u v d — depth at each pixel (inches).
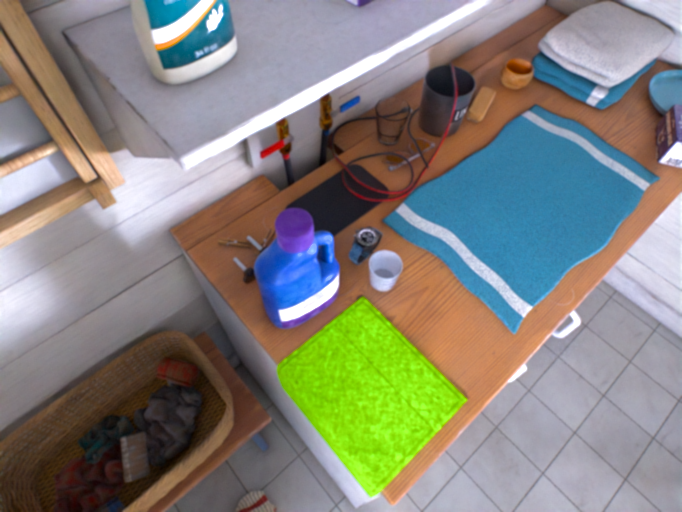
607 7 49.20
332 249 29.61
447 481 58.84
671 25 49.07
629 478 59.37
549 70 47.40
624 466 60.17
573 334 70.54
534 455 60.75
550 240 37.21
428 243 36.67
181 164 17.93
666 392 65.74
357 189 39.94
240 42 21.92
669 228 62.41
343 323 32.82
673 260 64.72
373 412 29.39
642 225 38.45
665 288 68.31
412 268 35.70
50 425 41.40
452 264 35.66
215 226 37.67
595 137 44.01
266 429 62.02
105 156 26.76
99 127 27.19
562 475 59.45
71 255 32.35
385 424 28.99
